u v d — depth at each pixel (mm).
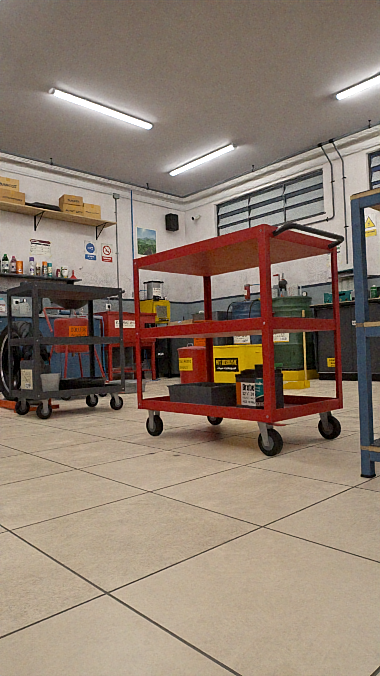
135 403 3791
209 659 609
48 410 3026
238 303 6508
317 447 1894
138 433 2371
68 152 6135
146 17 3683
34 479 1542
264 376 1739
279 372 2010
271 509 1181
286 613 711
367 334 1427
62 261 6646
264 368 1739
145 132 5652
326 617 696
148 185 7466
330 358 5615
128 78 4514
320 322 1967
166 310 7337
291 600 748
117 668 597
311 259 6408
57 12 3589
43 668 600
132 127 5514
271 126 5600
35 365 2950
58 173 6626
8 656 626
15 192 5934
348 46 4119
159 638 659
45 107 4989
